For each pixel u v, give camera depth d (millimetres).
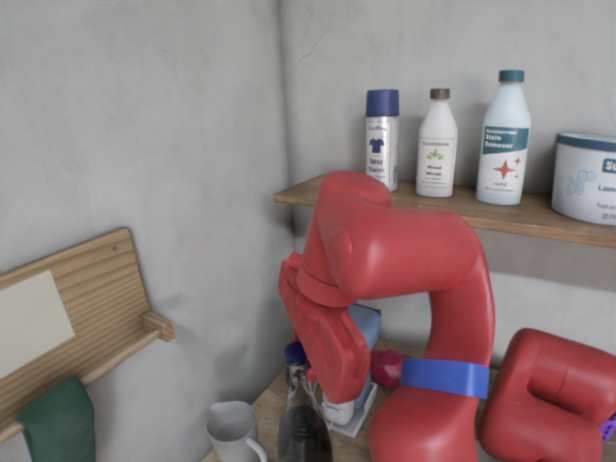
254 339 890
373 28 681
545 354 414
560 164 498
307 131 850
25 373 388
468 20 588
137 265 531
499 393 398
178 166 595
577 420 344
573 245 634
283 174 895
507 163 538
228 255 752
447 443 211
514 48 568
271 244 895
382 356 757
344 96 770
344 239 246
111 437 536
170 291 621
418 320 886
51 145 402
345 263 242
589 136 491
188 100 588
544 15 520
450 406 229
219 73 641
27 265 387
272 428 681
